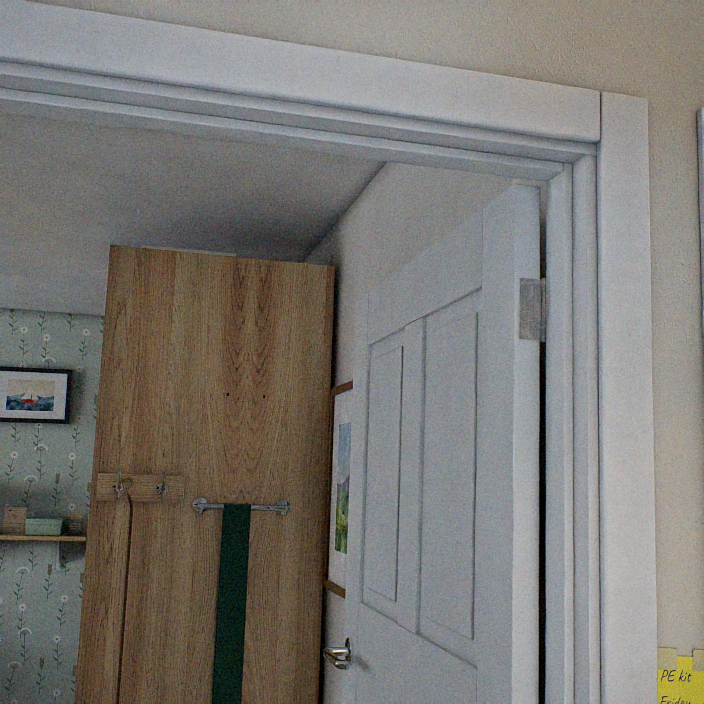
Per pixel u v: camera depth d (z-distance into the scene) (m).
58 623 4.011
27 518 3.881
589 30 1.018
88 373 4.196
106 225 2.672
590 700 0.904
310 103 0.913
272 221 2.568
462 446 1.206
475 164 1.006
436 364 1.334
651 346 0.964
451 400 1.260
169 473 2.271
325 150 0.979
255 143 0.997
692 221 1.017
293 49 0.907
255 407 2.351
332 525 2.239
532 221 1.084
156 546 2.238
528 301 1.065
